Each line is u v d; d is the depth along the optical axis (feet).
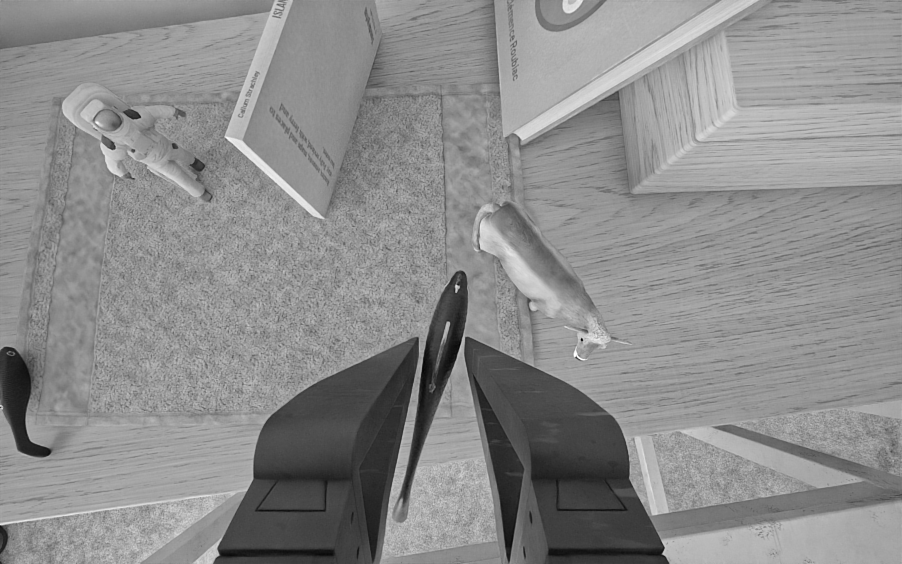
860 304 0.993
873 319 0.986
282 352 0.991
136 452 0.973
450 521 3.441
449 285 0.471
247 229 1.045
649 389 0.971
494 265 1.014
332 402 0.258
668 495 3.437
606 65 0.784
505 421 0.275
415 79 1.120
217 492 0.954
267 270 1.026
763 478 3.442
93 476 0.966
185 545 1.736
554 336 0.996
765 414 0.955
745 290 1.004
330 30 0.825
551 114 0.960
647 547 0.185
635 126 1.005
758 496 3.420
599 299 1.009
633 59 0.781
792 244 1.021
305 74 0.770
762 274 1.010
